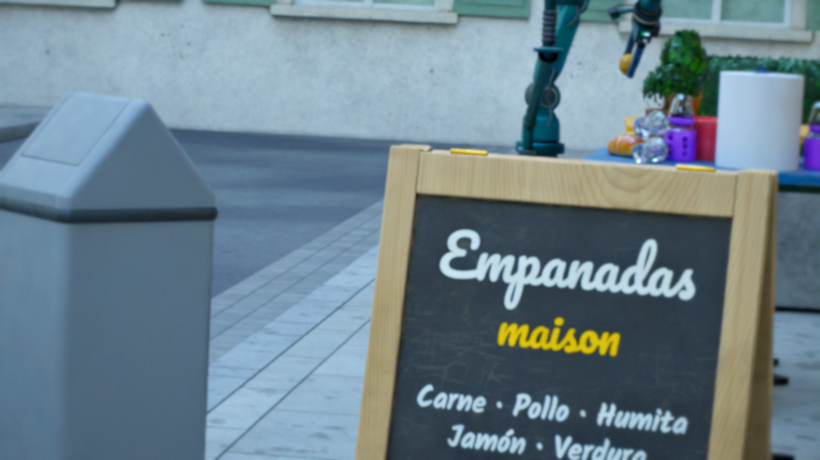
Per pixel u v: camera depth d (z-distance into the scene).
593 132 17.335
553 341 2.998
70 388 4.887
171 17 17.661
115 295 4.927
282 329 7.650
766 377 3.036
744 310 2.918
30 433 4.977
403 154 3.086
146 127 4.928
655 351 2.956
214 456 5.565
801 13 17.035
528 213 3.032
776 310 8.728
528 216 3.031
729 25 17.282
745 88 5.287
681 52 6.947
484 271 3.039
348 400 6.408
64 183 4.874
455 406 3.028
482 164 3.050
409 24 17.438
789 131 5.303
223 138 16.845
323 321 7.895
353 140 17.292
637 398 2.955
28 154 5.081
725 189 2.946
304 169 14.360
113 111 4.964
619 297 2.979
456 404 3.028
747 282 2.922
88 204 4.867
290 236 10.509
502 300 3.027
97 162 4.874
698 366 2.936
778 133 5.288
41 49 17.811
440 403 3.034
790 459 5.776
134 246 4.941
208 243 5.045
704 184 2.955
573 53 17.302
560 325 2.999
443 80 17.442
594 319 2.986
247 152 15.570
